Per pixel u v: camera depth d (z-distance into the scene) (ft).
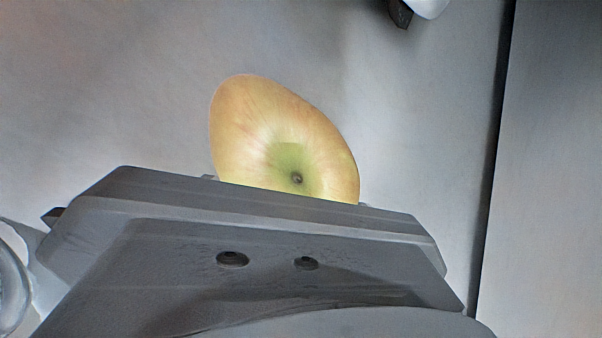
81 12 0.313
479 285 0.804
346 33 0.477
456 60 0.618
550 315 0.515
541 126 0.545
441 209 0.670
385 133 0.551
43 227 0.325
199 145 0.392
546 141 0.533
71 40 0.313
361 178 0.539
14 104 0.299
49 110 0.312
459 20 0.604
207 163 0.401
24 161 0.309
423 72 0.576
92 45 0.322
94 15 0.319
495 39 0.672
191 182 0.188
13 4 0.287
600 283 0.429
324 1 0.449
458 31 0.607
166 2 0.349
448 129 0.639
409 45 0.547
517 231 0.600
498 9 0.661
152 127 0.362
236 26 0.392
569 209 0.483
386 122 0.548
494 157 0.744
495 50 0.679
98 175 0.342
